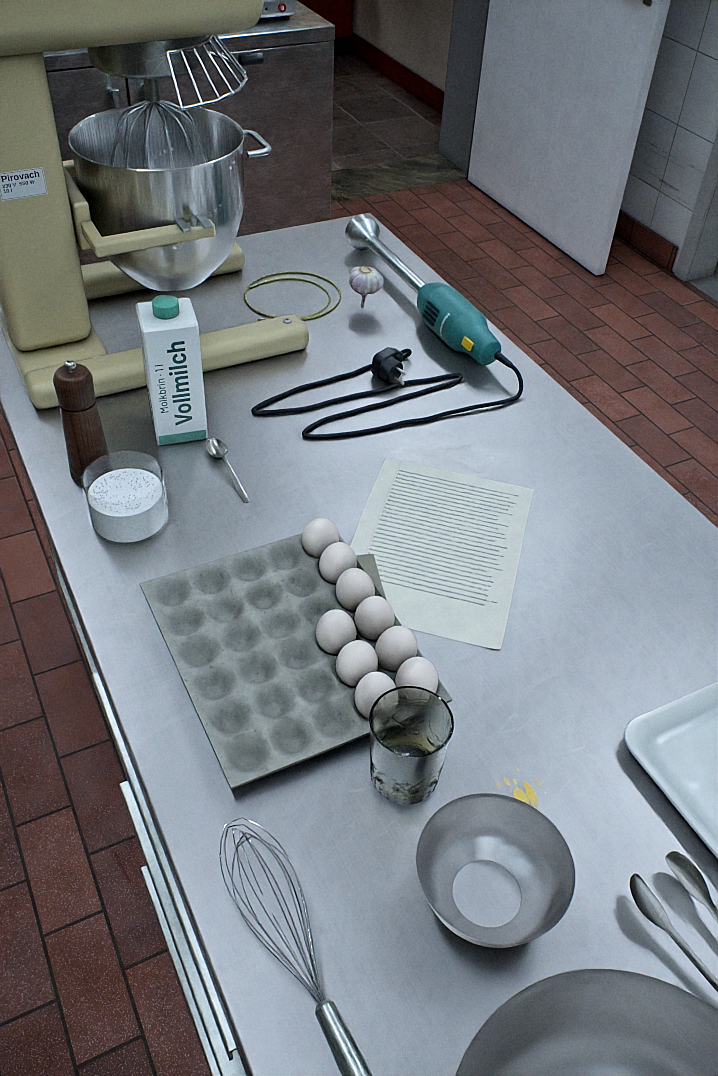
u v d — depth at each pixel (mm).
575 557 1184
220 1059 1005
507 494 1265
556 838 845
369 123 4656
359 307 1609
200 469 1279
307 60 2821
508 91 3746
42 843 1830
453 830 874
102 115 1398
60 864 1800
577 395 3013
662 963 819
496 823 880
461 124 4184
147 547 1166
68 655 2168
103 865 1802
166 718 983
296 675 1005
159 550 1163
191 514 1213
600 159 3380
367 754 961
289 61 2799
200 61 1217
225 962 805
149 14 1136
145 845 1178
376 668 996
